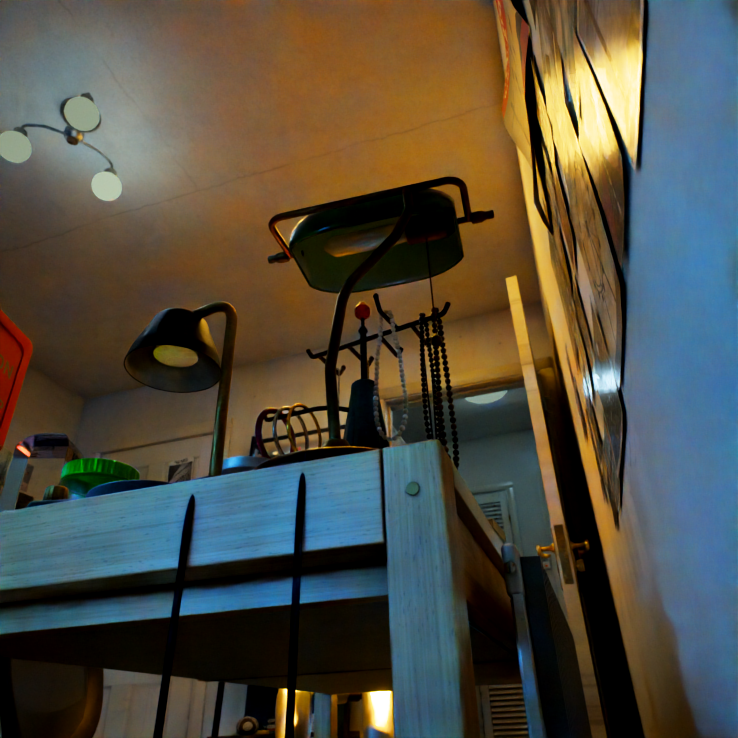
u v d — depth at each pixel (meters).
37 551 0.514
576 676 0.860
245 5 1.768
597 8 0.355
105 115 2.060
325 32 1.845
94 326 3.093
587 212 0.571
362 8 1.788
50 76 1.933
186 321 0.663
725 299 0.241
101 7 1.758
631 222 0.396
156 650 0.667
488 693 3.625
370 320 3.134
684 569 0.459
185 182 2.319
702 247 0.257
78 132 1.979
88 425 3.623
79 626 0.518
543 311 2.949
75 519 0.518
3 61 1.886
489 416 4.142
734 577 0.315
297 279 2.833
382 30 1.846
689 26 0.221
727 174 0.213
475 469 4.327
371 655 0.782
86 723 1.428
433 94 2.037
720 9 0.191
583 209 0.596
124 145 2.166
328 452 0.486
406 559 0.410
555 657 0.522
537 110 0.894
